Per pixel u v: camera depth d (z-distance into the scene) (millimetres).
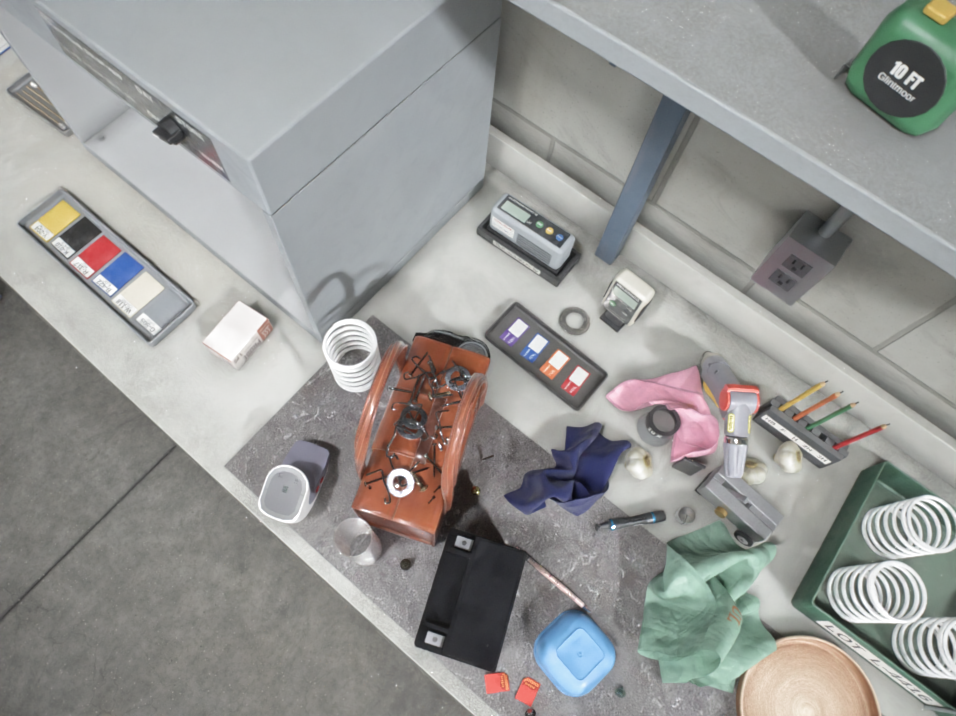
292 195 710
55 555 1746
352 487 958
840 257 819
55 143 1173
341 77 659
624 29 453
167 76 652
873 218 417
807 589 897
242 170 647
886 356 941
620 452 954
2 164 1151
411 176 914
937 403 941
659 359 1058
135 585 1727
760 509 919
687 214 1001
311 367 1028
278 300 1037
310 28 684
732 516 928
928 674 865
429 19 708
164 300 1056
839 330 967
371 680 1665
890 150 422
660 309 1093
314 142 682
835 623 861
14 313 2012
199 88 647
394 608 897
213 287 1074
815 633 907
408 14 697
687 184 954
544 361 1044
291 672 1664
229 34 677
